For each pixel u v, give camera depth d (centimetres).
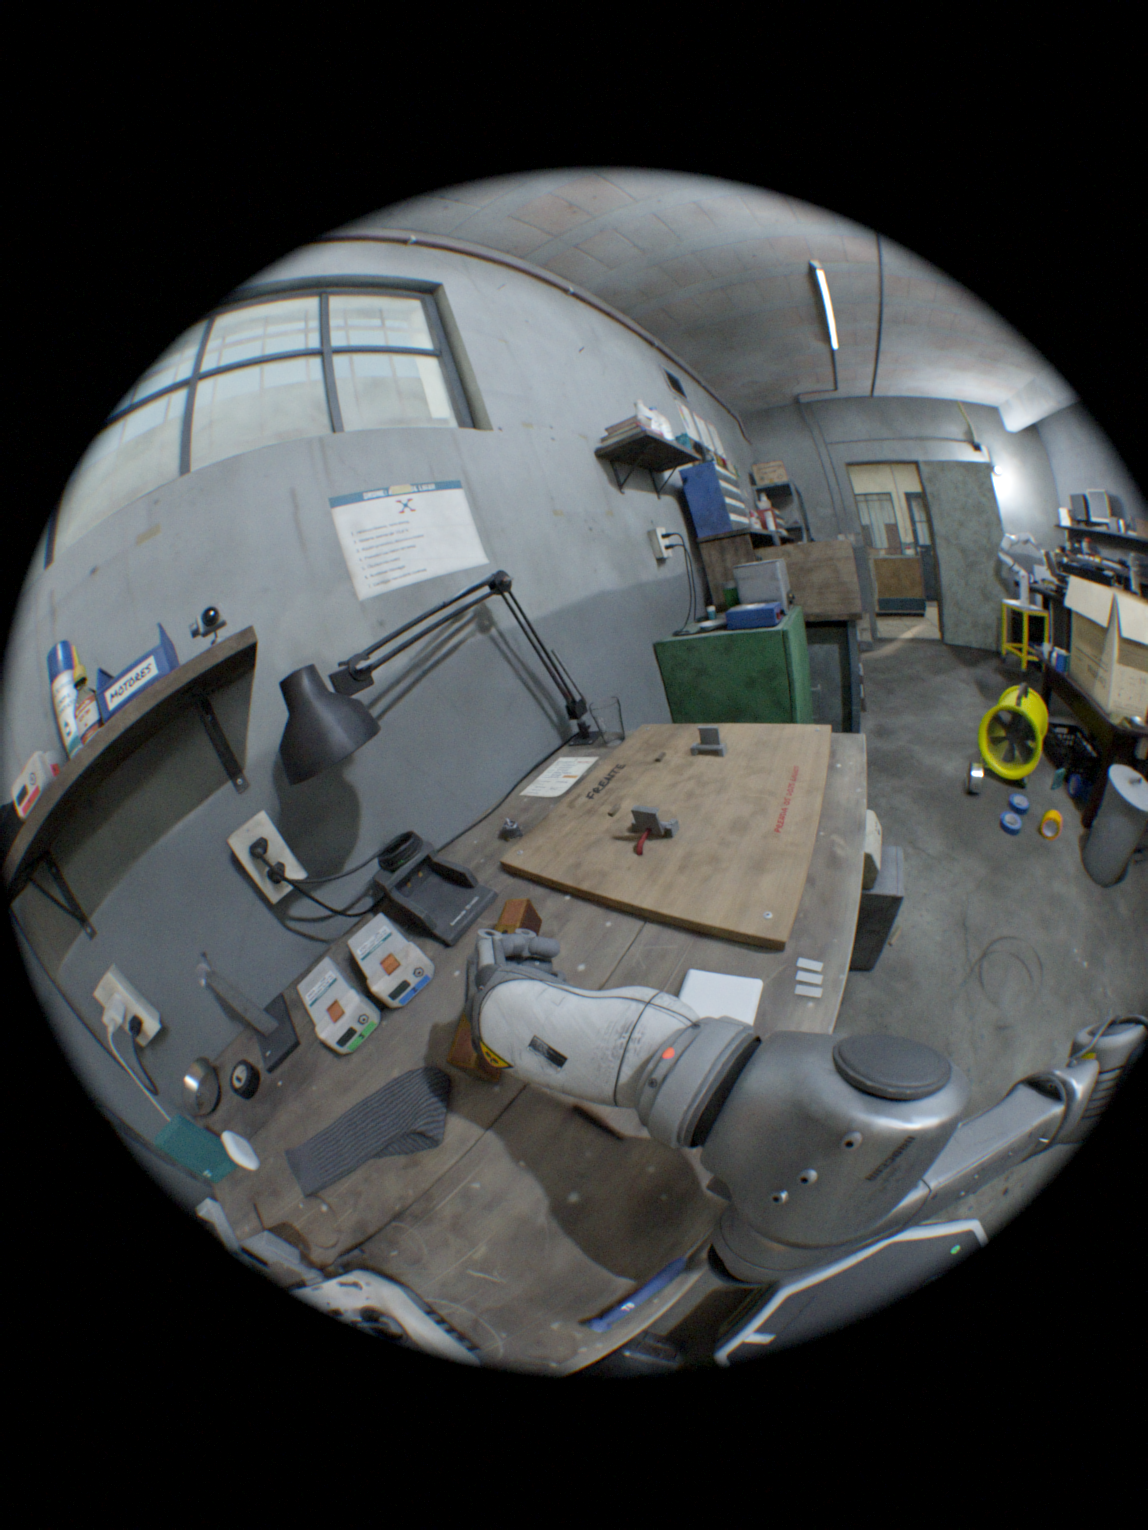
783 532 203.6
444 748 65.2
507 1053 14.4
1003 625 186.9
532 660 80.9
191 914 28.0
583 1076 12.9
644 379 112.9
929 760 150.4
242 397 54.4
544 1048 13.7
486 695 71.9
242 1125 14.9
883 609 418.3
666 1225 11.4
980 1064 39.1
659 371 125.1
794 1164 5.9
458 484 58.7
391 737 56.6
